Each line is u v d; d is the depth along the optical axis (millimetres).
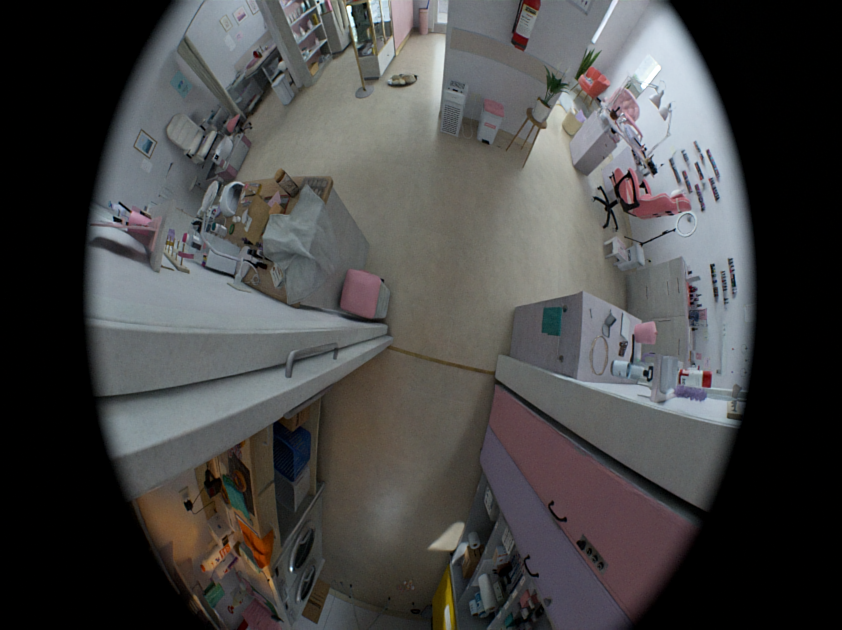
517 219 1491
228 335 148
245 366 179
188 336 86
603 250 1450
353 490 1163
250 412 138
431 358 1332
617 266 1421
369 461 1212
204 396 95
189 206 1343
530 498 507
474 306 1384
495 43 824
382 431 1253
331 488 1158
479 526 990
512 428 847
